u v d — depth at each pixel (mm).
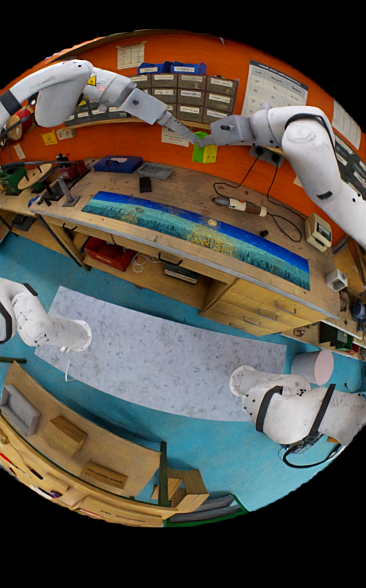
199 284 1272
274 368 508
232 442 859
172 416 1003
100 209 667
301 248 589
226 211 662
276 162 498
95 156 930
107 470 607
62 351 516
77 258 1300
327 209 152
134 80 320
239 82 281
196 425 962
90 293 1431
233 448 827
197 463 782
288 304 586
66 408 846
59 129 724
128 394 488
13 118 409
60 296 640
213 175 790
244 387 408
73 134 740
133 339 573
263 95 289
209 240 589
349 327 670
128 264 1333
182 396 486
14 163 381
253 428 899
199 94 338
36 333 293
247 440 849
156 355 550
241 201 584
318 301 482
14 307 299
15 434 279
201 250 572
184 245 581
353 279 748
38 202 702
